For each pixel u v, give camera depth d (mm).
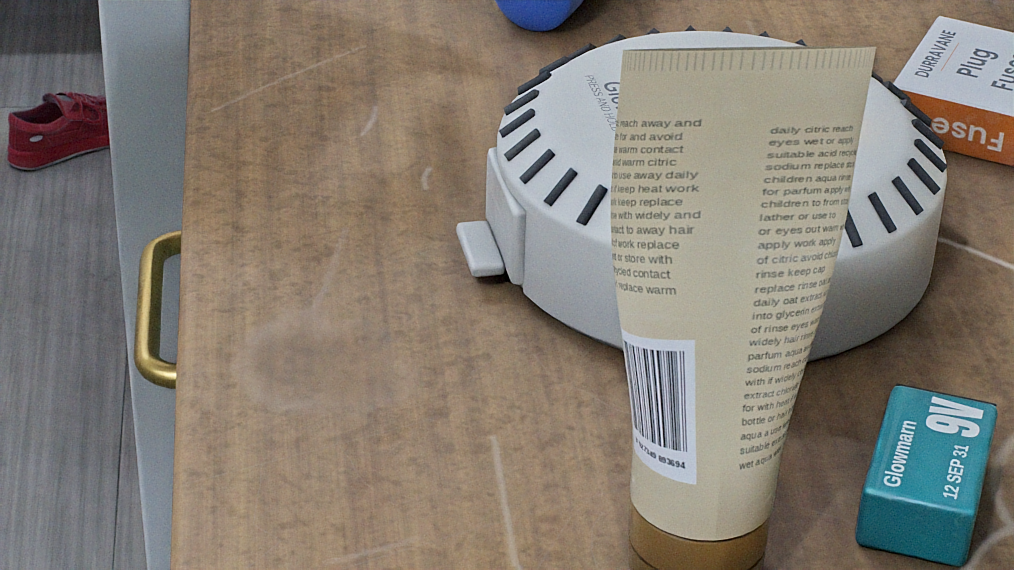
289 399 536
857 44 709
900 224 548
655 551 468
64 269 1958
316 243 596
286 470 512
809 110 419
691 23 718
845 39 712
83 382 1814
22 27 2361
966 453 496
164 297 1102
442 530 495
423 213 611
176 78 1031
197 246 593
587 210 543
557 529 497
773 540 496
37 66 2285
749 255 437
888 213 547
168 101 1038
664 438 451
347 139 645
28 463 1720
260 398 536
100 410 1782
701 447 451
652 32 618
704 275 437
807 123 422
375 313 569
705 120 419
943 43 671
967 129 643
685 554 464
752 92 415
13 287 1931
